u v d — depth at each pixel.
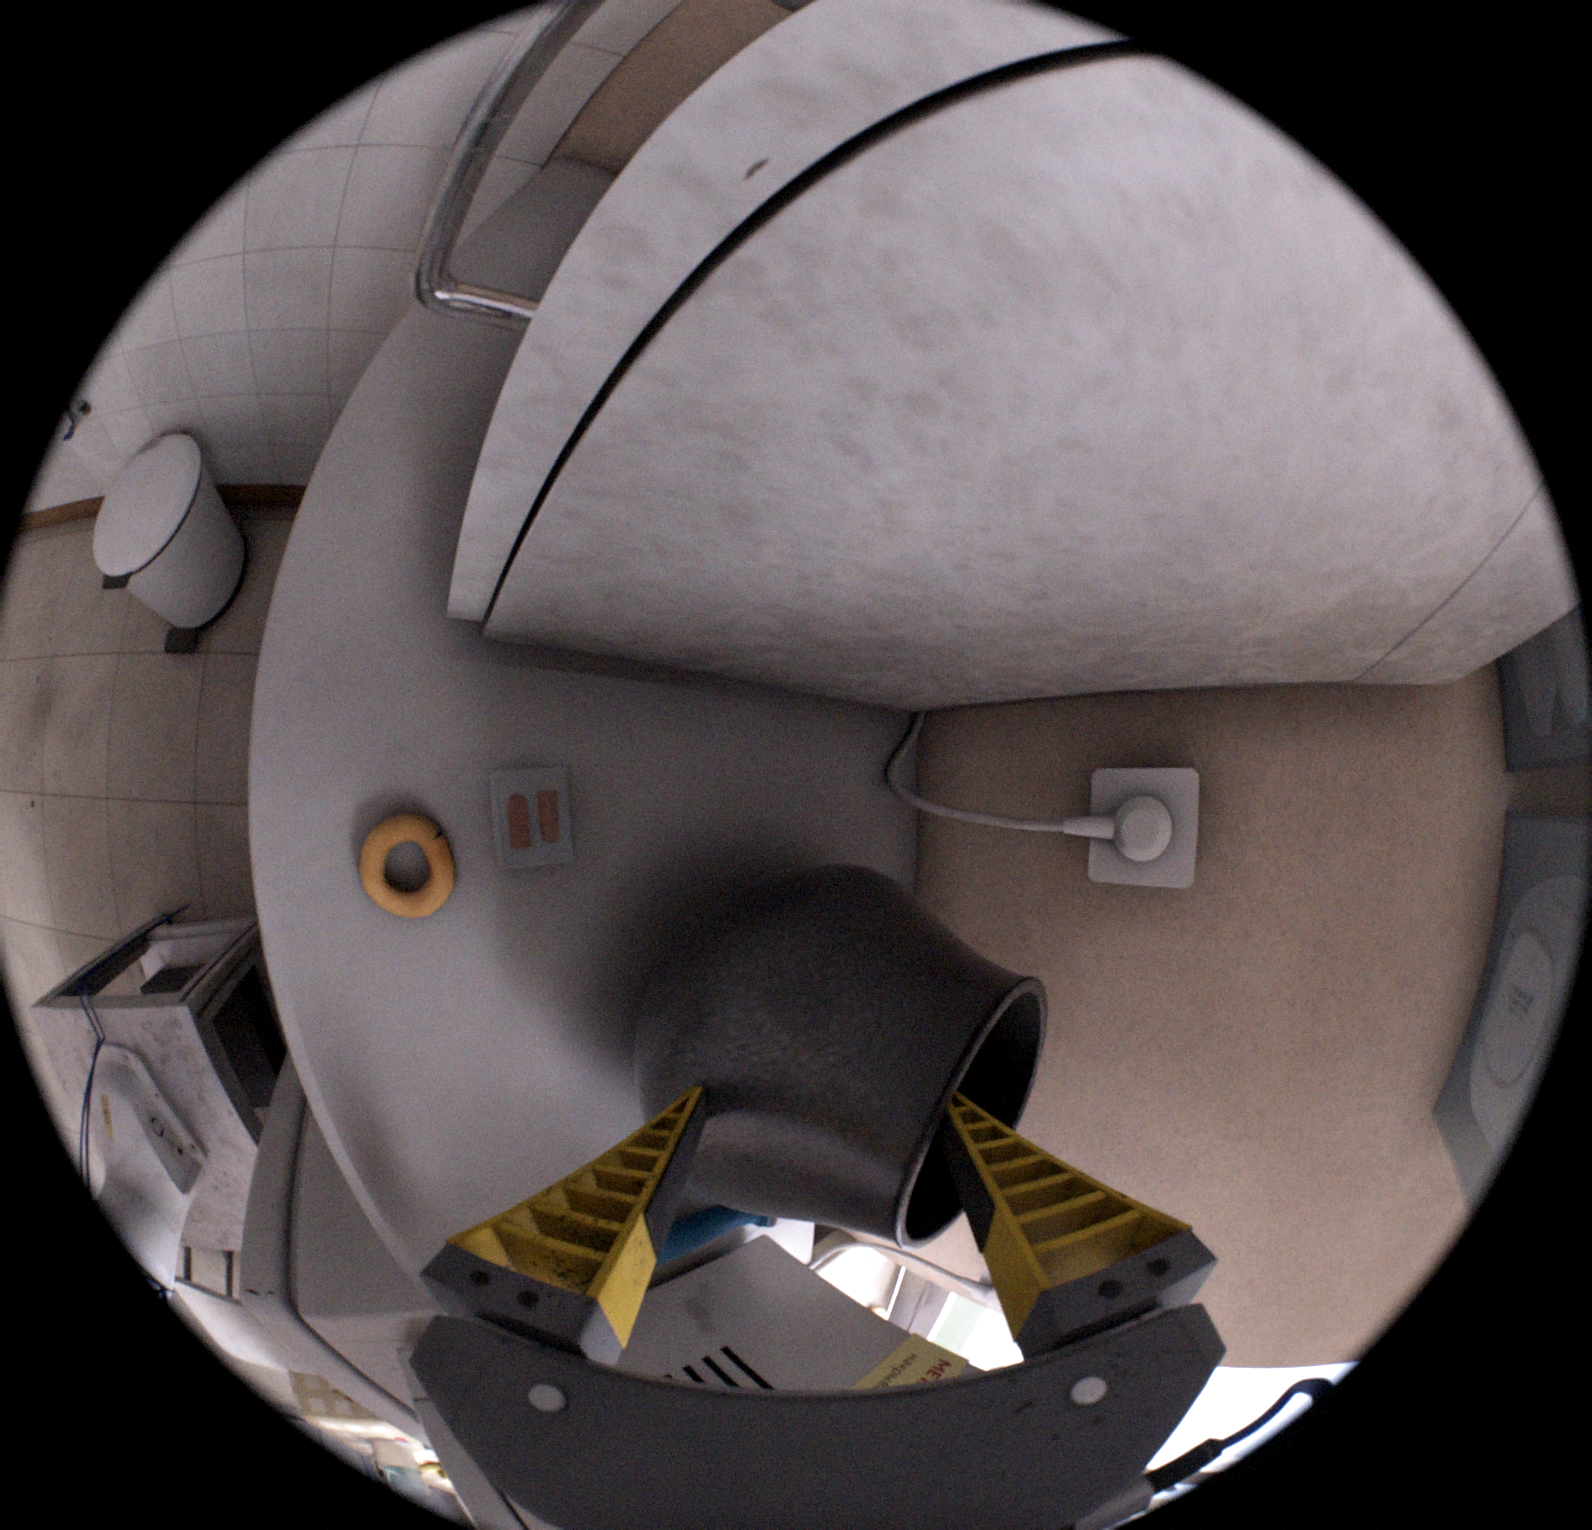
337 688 0.133
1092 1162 0.250
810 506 0.095
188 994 0.172
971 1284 0.248
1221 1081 0.192
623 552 0.115
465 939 0.172
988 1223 0.071
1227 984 0.207
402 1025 0.146
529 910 0.195
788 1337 0.167
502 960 0.184
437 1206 0.132
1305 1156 0.111
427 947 0.159
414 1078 0.144
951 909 0.383
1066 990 0.300
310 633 0.122
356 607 0.136
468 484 0.164
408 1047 0.145
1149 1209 0.052
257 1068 0.315
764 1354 0.151
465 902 0.174
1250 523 0.063
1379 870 0.126
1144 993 0.253
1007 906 0.345
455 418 0.151
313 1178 0.154
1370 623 0.072
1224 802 0.223
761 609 0.163
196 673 0.384
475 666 0.177
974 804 0.372
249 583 0.454
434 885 0.156
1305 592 0.078
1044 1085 0.299
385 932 0.146
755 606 0.160
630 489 0.086
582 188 0.144
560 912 0.205
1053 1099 0.291
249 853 0.492
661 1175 0.092
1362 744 0.141
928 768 0.407
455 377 0.144
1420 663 0.072
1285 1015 0.166
